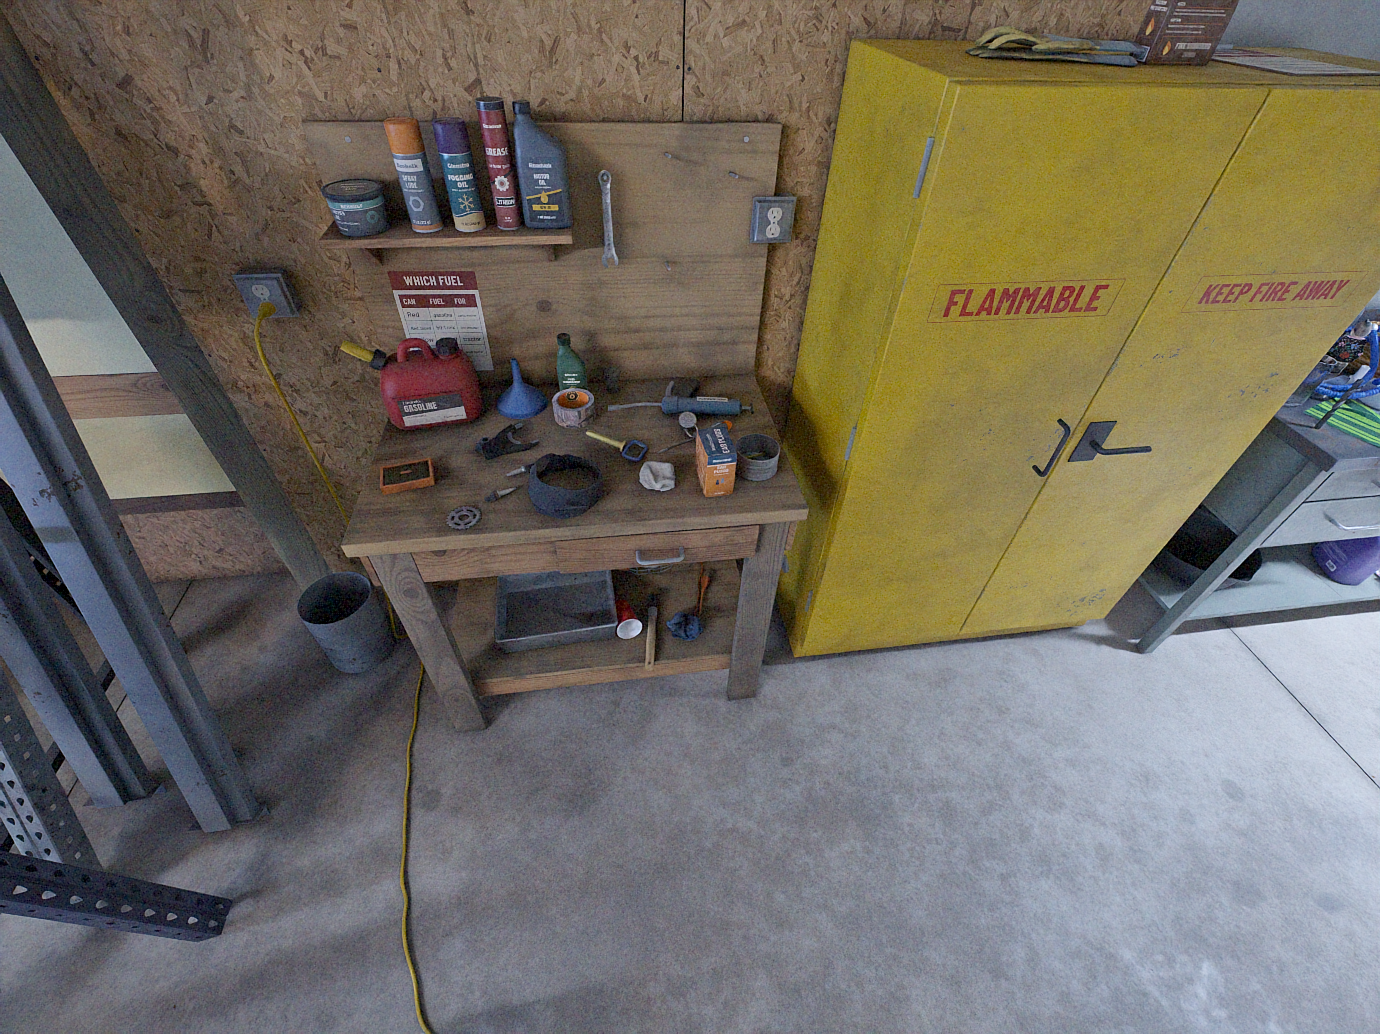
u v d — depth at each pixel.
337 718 1.887
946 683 2.042
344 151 1.260
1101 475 1.579
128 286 1.415
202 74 1.168
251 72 1.176
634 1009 1.401
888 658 2.106
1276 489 1.709
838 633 1.925
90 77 1.148
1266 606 2.094
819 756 1.847
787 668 2.065
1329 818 1.760
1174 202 1.090
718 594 2.010
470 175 1.245
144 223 1.324
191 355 1.547
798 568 1.933
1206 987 1.464
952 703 1.989
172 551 2.156
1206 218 1.120
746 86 1.309
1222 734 1.939
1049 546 1.763
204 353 1.538
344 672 2.002
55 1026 1.349
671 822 1.697
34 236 1.440
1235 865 1.662
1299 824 1.746
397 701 1.934
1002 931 1.534
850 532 1.592
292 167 1.292
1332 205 1.138
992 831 1.706
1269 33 1.382
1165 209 1.096
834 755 1.850
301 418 1.702
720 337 1.680
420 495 1.359
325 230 1.384
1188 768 1.855
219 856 1.601
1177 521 1.769
